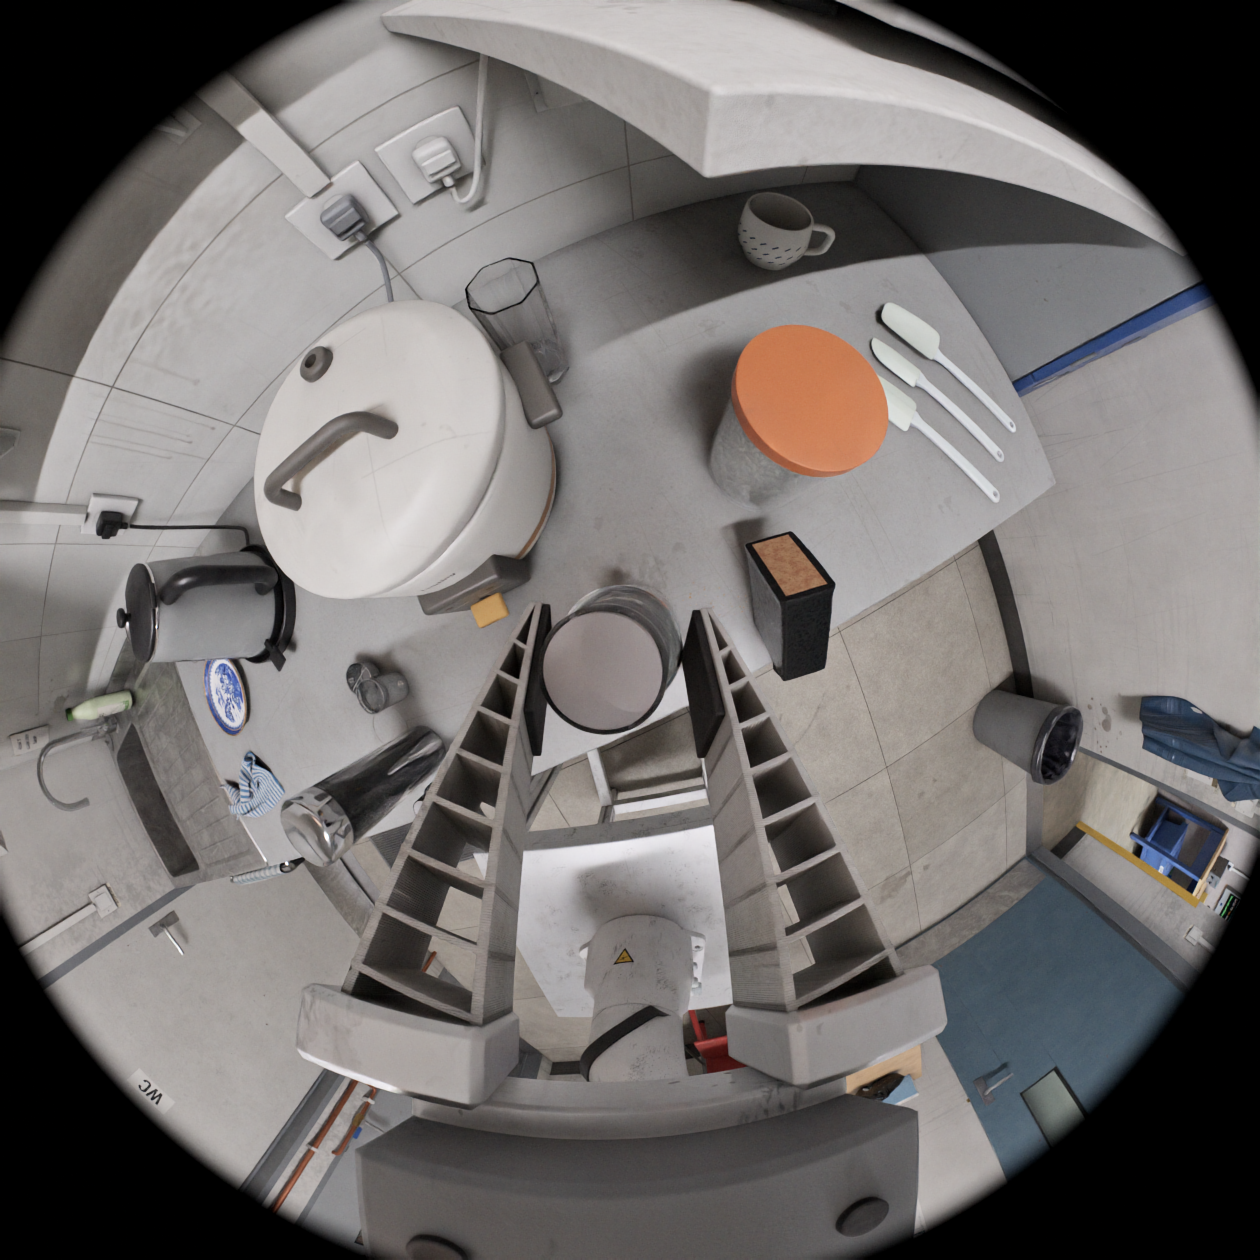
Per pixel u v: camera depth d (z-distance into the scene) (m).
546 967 0.491
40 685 0.249
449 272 0.347
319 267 0.237
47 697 0.284
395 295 0.337
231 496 0.450
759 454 0.359
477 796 0.076
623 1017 0.310
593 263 0.387
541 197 0.290
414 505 0.214
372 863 1.539
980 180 0.154
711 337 0.387
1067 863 1.073
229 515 0.464
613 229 0.378
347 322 0.206
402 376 0.201
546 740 0.444
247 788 0.484
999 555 1.089
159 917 0.552
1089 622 0.728
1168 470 0.287
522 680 0.078
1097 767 1.170
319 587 0.236
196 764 0.535
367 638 0.454
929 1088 0.593
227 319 0.211
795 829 0.066
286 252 0.194
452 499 0.222
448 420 0.207
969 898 1.307
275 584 0.433
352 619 0.454
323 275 0.250
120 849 0.509
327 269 0.246
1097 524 0.595
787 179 0.329
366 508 0.212
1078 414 0.511
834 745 1.306
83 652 0.351
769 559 0.324
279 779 0.497
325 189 0.154
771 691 1.309
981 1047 0.562
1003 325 0.301
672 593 0.418
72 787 0.413
